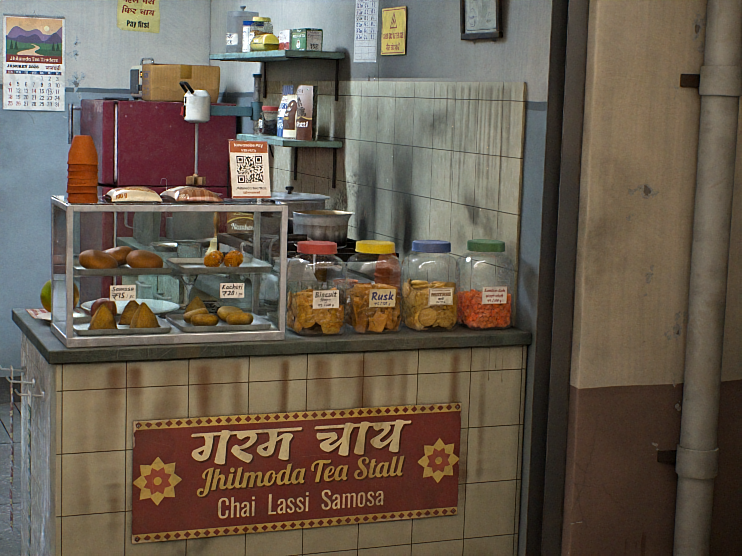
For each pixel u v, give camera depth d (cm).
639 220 343.9
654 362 351.1
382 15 454.6
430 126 420.3
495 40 381.5
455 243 405.4
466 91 396.8
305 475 347.4
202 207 329.3
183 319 351.5
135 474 330.9
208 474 337.8
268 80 570.7
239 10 607.4
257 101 556.0
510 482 370.4
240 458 340.3
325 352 343.2
